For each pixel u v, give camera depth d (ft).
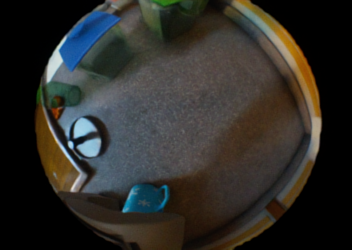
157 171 1.106
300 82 0.888
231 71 1.067
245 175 1.176
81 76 0.975
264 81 1.097
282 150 1.192
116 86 1.015
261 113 1.123
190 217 1.187
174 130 1.082
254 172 1.182
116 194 1.105
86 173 0.981
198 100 1.072
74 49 0.429
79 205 0.197
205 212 1.192
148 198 0.897
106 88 1.010
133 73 1.015
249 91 1.095
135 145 1.072
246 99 1.099
